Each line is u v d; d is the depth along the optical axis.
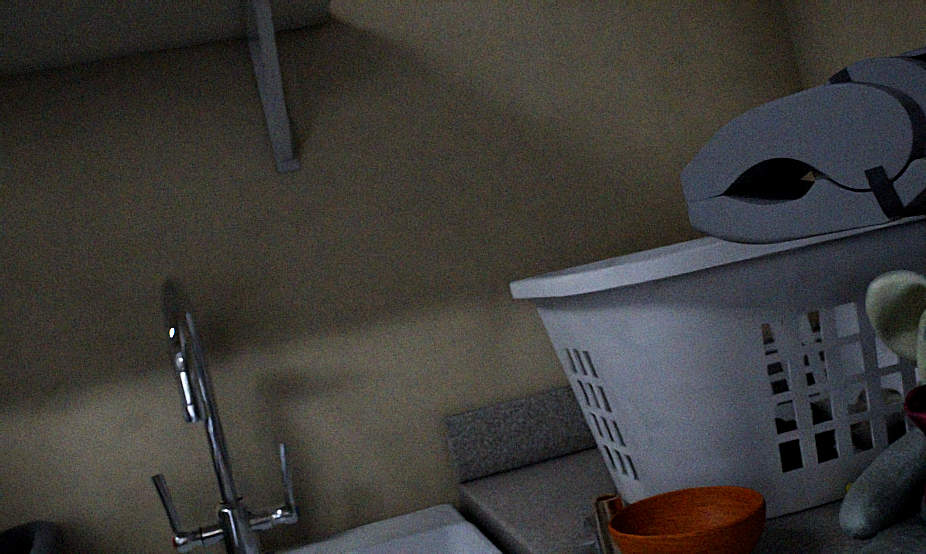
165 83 1.229
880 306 0.704
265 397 1.242
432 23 1.298
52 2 0.980
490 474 1.279
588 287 0.819
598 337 0.867
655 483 0.888
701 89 1.371
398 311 1.279
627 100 1.349
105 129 1.213
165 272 1.222
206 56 1.239
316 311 1.258
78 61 1.195
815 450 0.849
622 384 0.866
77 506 1.195
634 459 0.908
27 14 0.998
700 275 0.806
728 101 1.379
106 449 1.203
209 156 1.237
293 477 1.246
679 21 1.367
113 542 1.202
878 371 0.851
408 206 1.285
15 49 1.098
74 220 1.203
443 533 1.156
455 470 1.271
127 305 1.212
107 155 1.213
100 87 1.213
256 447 1.238
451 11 1.304
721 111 1.376
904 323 0.715
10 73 1.182
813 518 0.831
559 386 1.319
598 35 1.343
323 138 1.266
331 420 1.258
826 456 0.900
